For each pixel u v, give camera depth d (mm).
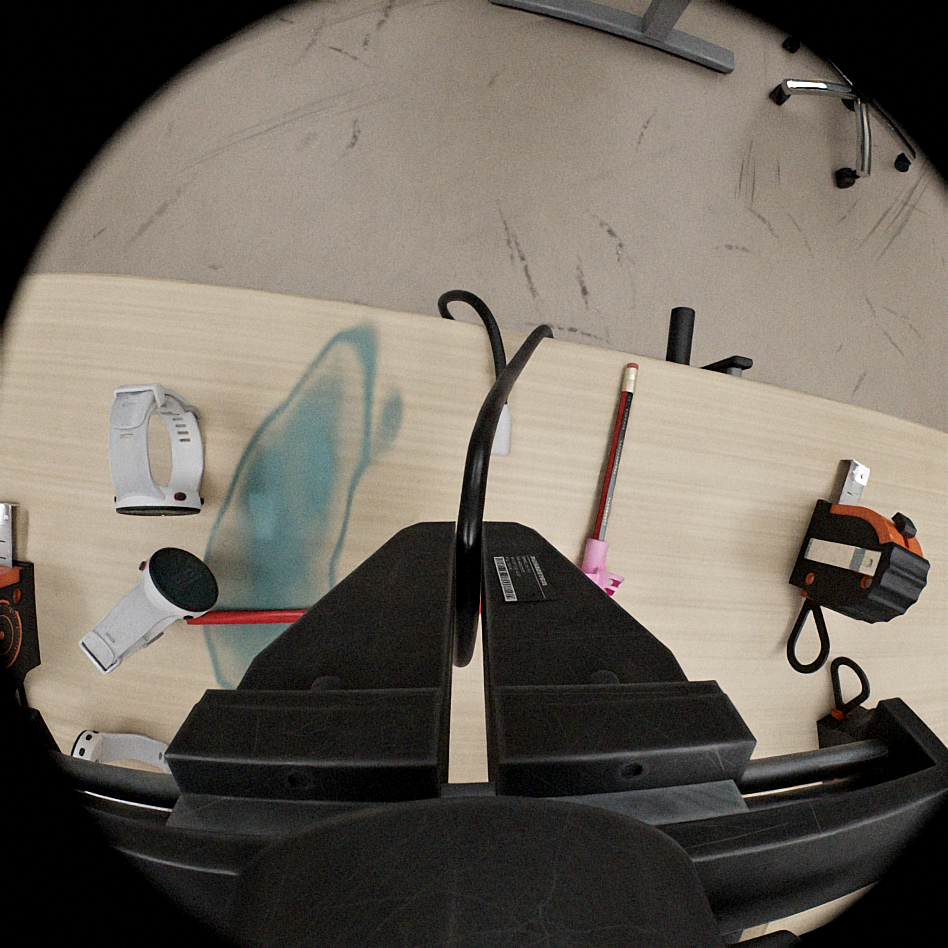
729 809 55
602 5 966
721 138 1081
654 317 1073
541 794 57
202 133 875
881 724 69
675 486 302
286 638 83
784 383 1143
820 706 335
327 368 261
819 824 51
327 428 262
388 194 955
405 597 97
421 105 954
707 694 66
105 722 247
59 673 241
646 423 296
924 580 257
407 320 267
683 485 303
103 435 241
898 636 346
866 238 1174
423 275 978
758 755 327
